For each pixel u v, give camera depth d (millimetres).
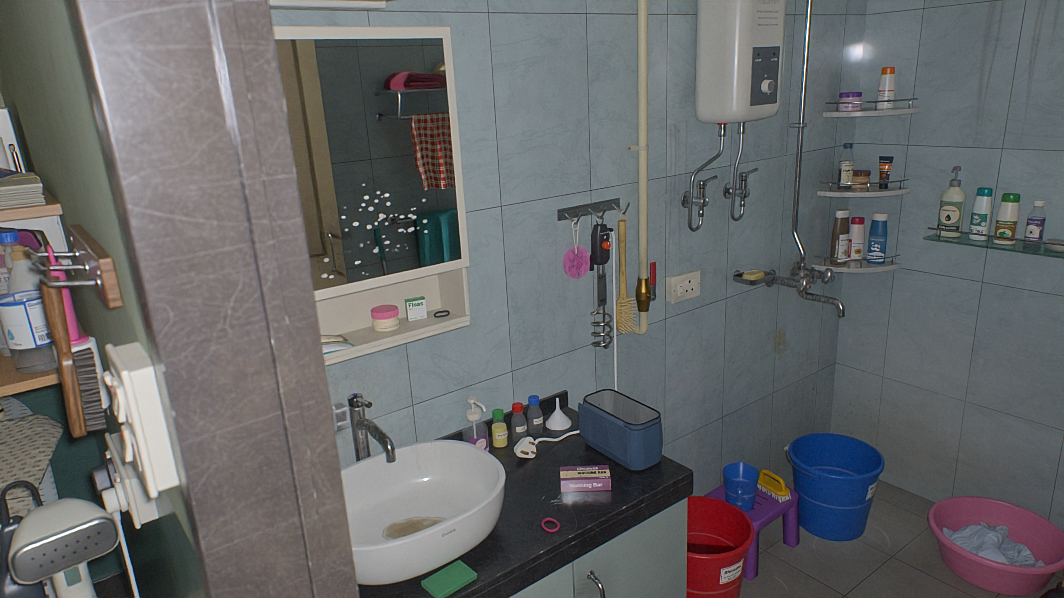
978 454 2616
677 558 1756
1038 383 2409
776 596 2337
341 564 802
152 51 589
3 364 1370
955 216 2416
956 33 2371
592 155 1938
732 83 1974
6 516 1141
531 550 1449
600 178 1973
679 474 1693
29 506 1445
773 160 2437
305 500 746
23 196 1242
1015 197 2268
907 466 2843
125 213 607
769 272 2406
